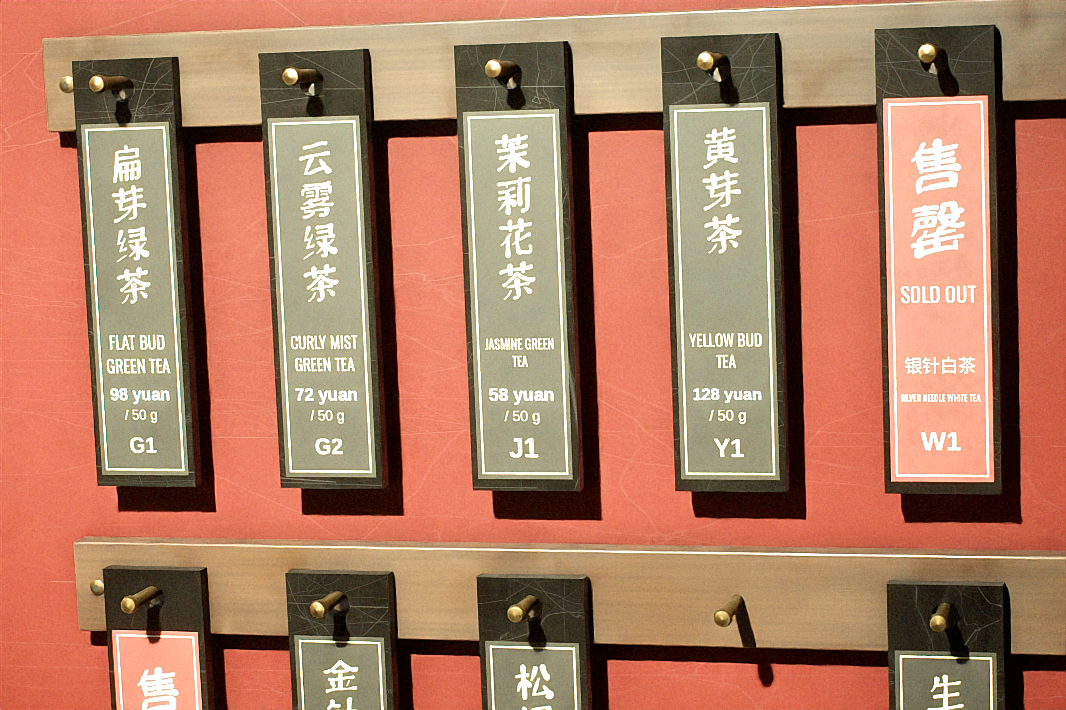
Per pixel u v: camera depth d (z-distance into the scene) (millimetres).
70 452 1207
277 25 1151
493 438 1122
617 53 1096
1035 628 1082
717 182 1083
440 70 1118
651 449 1131
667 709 1145
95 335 1169
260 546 1171
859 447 1106
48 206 1193
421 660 1174
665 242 1117
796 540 1119
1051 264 1074
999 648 1077
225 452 1186
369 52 1126
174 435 1165
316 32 1131
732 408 1095
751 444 1094
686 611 1121
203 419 1186
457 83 1106
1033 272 1077
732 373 1093
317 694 1162
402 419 1160
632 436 1133
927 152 1057
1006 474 1091
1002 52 1053
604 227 1123
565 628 1126
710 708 1140
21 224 1198
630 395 1131
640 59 1094
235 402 1181
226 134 1165
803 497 1116
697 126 1082
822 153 1094
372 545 1159
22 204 1196
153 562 1186
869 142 1088
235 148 1164
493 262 1112
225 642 1199
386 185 1148
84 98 1155
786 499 1118
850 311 1100
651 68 1093
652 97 1095
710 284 1090
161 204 1152
